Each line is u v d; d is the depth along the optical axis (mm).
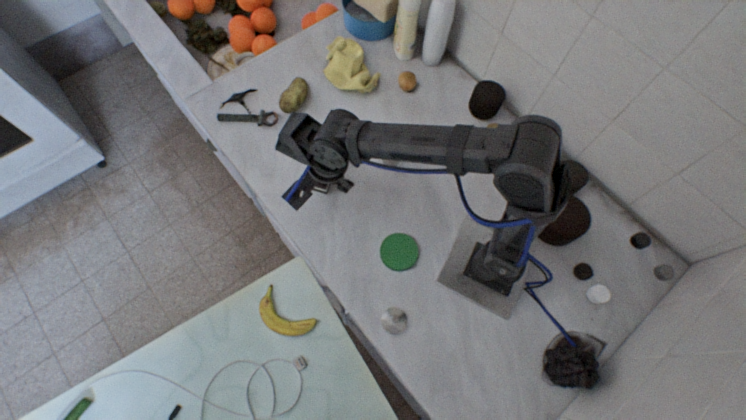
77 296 1685
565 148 944
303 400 879
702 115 660
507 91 984
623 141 808
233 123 969
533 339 787
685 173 744
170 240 1796
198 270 1745
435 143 498
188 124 2047
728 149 660
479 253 775
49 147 1601
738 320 556
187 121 2054
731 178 683
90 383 880
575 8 723
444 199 904
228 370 899
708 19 577
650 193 831
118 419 854
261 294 969
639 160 805
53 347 1602
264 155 936
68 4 1910
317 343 928
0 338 1610
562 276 840
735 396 441
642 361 662
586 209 817
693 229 801
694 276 788
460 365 763
